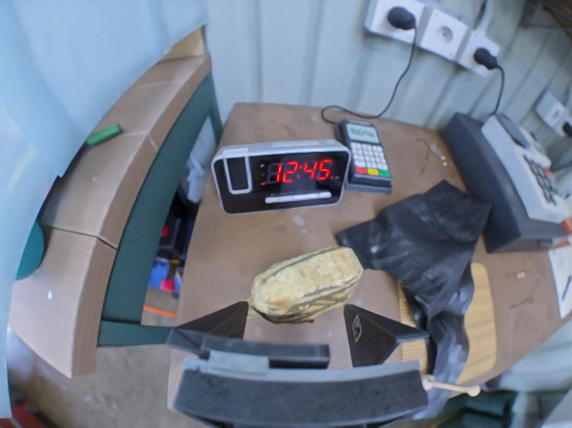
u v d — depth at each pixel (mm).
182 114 312
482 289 264
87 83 327
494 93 326
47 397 443
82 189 174
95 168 189
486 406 442
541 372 301
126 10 217
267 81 419
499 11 151
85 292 130
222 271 273
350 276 123
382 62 351
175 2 232
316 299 124
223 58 366
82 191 173
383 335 93
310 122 433
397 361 220
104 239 162
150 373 722
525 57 201
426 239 268
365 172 325
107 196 171
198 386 61
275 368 76
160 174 274
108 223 167
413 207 303
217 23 296
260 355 71
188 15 261
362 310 143
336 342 235
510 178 283
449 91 375
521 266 286
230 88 434
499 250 275
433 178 379
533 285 262
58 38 198
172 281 543
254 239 298
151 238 261
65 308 114
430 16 209
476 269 282
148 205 250
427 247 257
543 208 202
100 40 255
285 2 264
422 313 225
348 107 477
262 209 313
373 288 270
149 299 902
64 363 90
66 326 107
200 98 370
